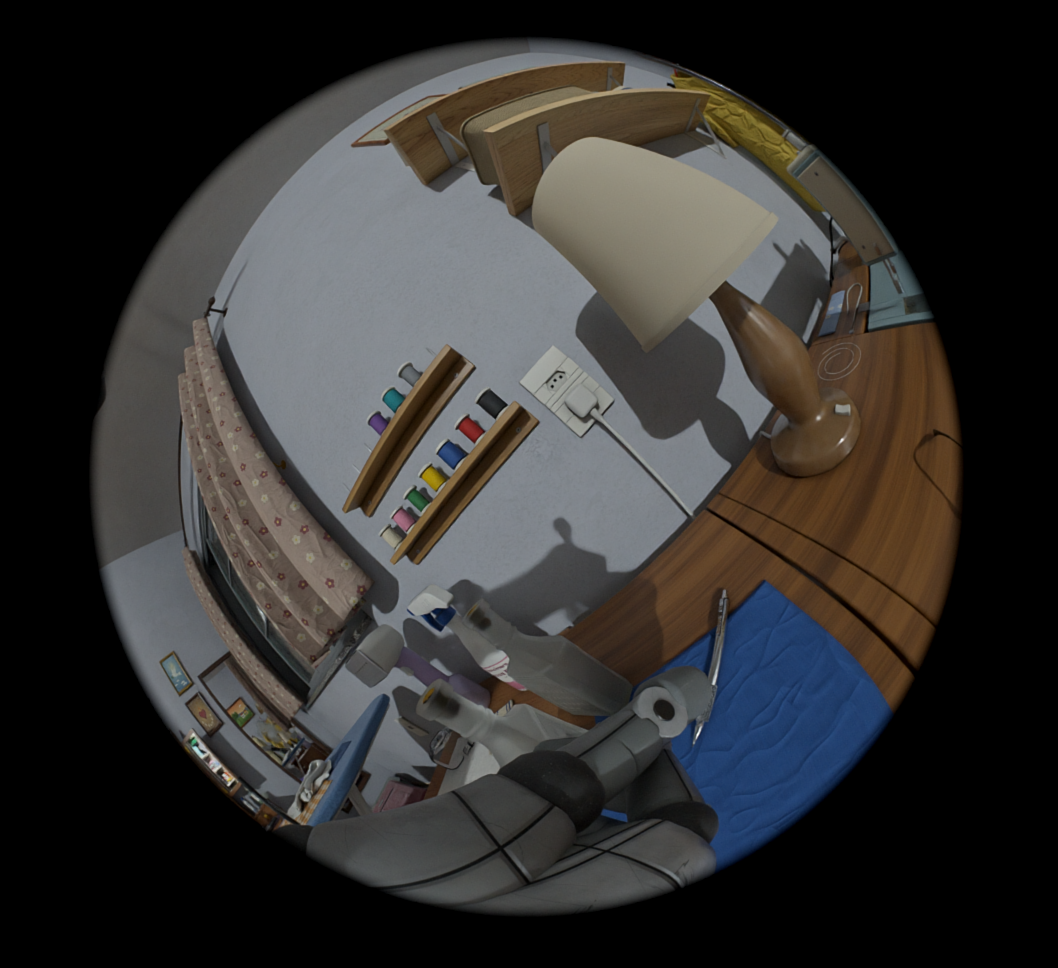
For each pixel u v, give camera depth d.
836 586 0.082
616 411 0.368
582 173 0.103
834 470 0.129
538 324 0.357
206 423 0.353
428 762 0.713
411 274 0.359
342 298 0.379
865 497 0.084
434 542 0.433
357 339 0.392
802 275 0.241
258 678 0.655
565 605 0.435
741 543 0.203
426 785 0.867
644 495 0.385
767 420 0.332
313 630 0.350
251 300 0.404
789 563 0.142
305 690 0.880
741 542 0.204
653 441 0.369
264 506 0.341
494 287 0.352
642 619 0.252
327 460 0.444
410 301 0.369
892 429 0.062
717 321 0.316
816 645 0.070
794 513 0.158
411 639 0.502
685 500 0.377
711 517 0.273
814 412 0.145
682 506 0.355
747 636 0.129
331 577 0.366
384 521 0.449
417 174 0.270
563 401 0.365
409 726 0.618
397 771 0.879
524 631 0.456
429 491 0.425
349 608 0.361
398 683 0.555
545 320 0.355
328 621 0.392
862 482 0.091
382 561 0.467
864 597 0.053
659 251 0.115
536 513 0.410
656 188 0.087
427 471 0.377
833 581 0.087
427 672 0.391
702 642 0.162
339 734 0.859
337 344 0.398
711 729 0.092
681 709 0.051
